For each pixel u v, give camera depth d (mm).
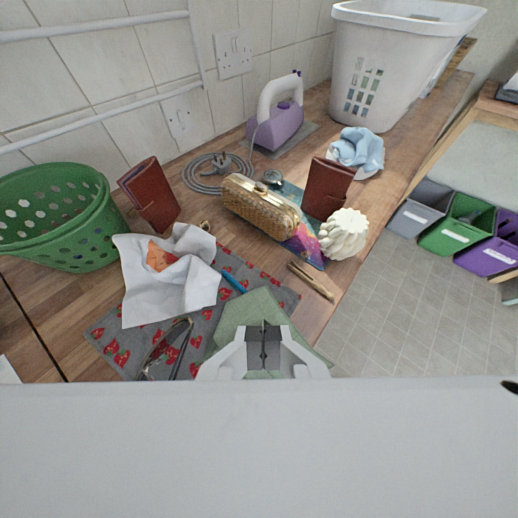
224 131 633
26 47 278
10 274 342
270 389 54
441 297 1328
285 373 89
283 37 616
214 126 597
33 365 270
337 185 341
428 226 1551
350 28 501
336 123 691
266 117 507
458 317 1256
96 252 318
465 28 421
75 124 337
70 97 337
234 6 459
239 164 529
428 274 1422
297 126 619
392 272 1422
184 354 281
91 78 344
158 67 409
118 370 269
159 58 403
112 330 297
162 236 397
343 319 1226
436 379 58
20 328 295
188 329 300
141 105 396
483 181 1341
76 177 343
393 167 555
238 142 602
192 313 313
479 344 1171
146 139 467
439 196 1503
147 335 294
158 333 296
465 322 1240
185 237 306
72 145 372
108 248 334
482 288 1374
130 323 286
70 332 294
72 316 307
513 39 938
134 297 307
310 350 285
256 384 56
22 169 310
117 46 347
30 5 264
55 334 292
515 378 58
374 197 483
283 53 651
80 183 352
